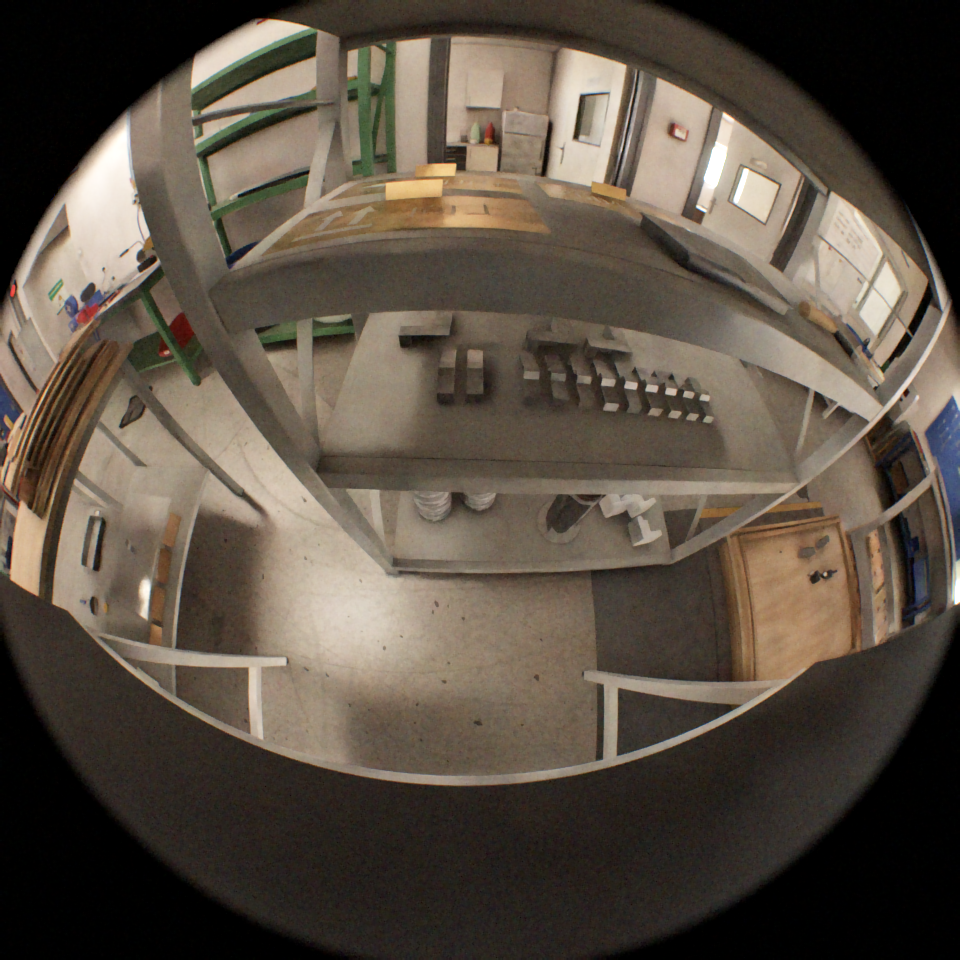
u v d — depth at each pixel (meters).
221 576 0.971
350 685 0.852
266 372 0.279
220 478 0.998
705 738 0.157
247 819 0.053
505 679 0.900
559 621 1.000
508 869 0.058
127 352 0.431
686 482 0.451
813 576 0.831
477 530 1.023
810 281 1.055
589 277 0.183
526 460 0.451
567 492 0.476
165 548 0.756
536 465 0.447
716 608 0.938
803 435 0.464
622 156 0.963
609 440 0.477
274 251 0.184
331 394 1.424
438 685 0.880
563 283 0.189
